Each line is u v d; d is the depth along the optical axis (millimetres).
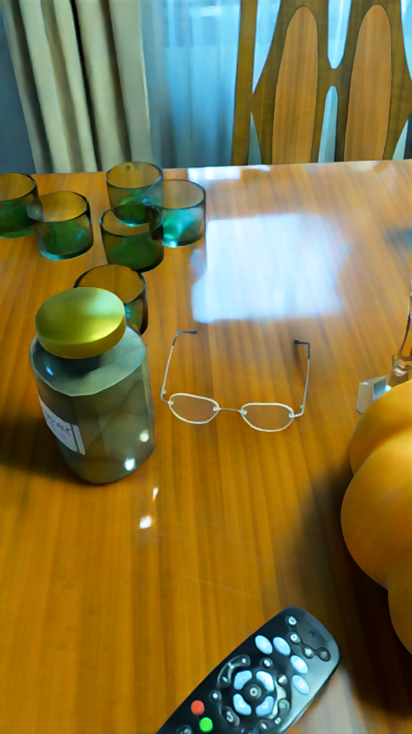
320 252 841
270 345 708
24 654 465
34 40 1362
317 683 422
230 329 729
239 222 898
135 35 1382
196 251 846
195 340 716
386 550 413
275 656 434
